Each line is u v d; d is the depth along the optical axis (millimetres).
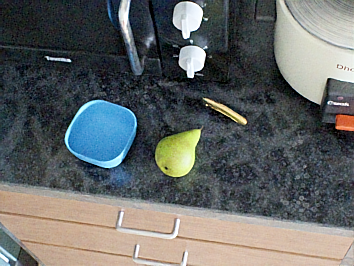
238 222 838
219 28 792
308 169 836
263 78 923
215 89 921
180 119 899
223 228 948
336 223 791
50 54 927
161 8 776
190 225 965
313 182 825
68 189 856
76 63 937
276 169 840
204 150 867
